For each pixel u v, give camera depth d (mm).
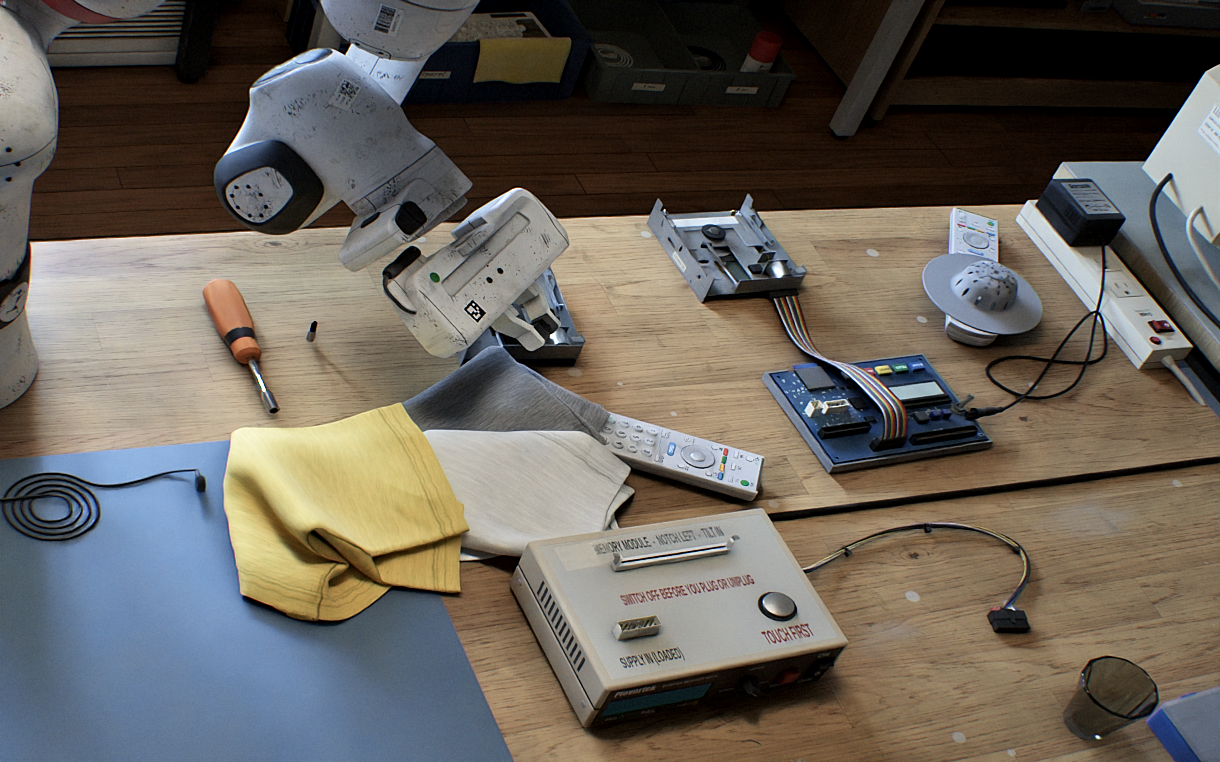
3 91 1067
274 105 1365
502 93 3143
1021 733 1374
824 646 1307
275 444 1366
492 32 3162
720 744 1295
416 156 1379
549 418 1450
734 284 1683
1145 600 1524
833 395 1605
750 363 1629
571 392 1484
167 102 2920
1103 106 3629
